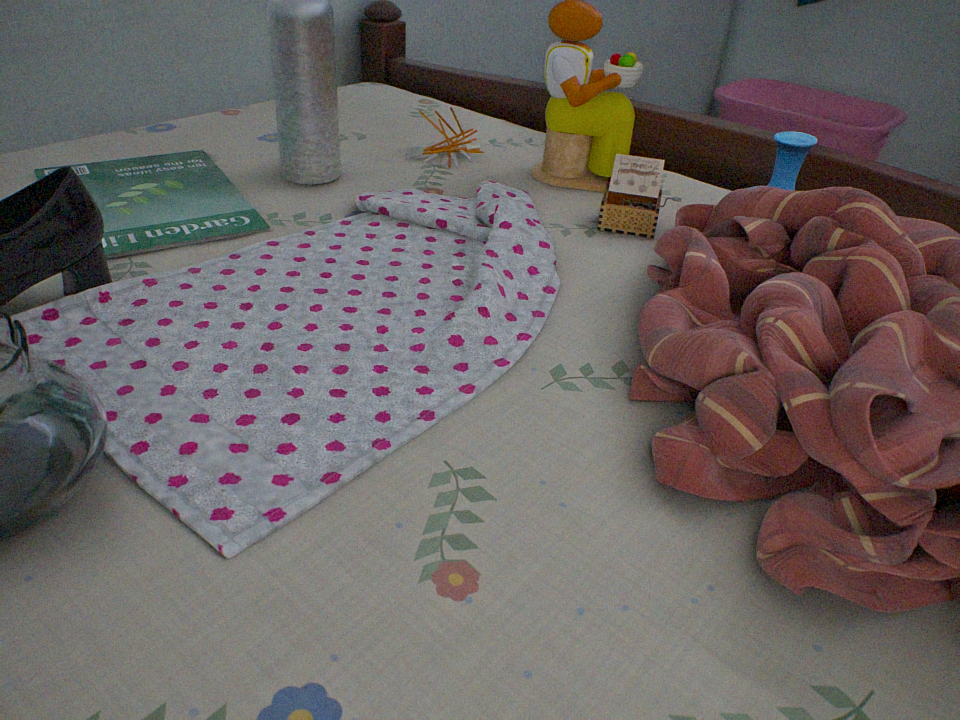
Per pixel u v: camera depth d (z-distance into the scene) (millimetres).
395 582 437
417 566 446
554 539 473
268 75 1306
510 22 1726
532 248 765
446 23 1576
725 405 501
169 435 518
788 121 2210
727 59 2636
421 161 1016
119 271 715
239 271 721
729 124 1050
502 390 594
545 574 449
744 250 706
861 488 440
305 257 754
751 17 2531
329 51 852
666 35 2287
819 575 424
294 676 384
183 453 505
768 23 2504
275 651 396
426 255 775
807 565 428
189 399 552
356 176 956
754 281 678
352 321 658
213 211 826
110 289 655
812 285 578
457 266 758
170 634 399
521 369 620
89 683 374
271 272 721
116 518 458
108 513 461
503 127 1165
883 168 942
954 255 627
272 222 825
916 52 2268
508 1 1693
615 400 594
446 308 688
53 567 428
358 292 702
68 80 1066
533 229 781
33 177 892
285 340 626
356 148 1044
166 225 790
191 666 386
